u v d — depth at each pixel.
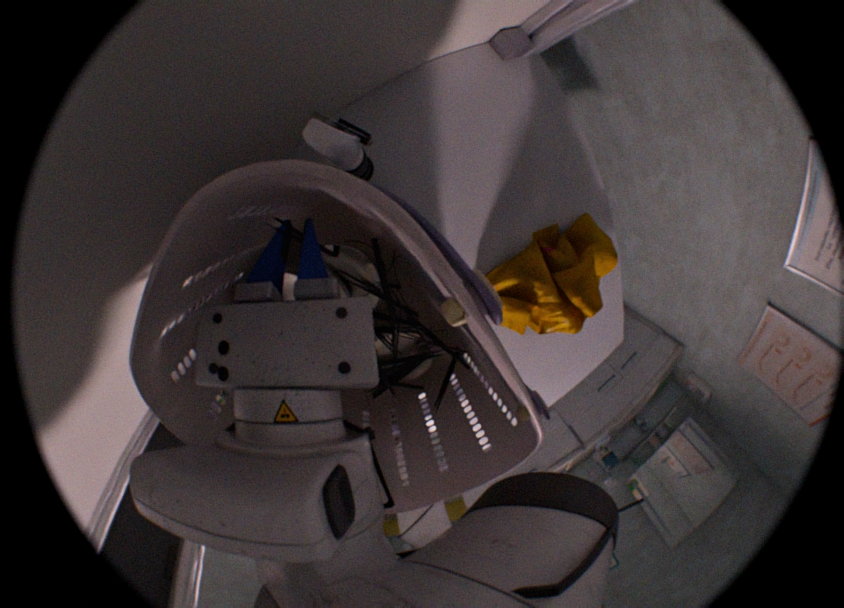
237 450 0.054
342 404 0.293
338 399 0.107
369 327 0.112
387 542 0.078
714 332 0.535
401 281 0.284
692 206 0.449
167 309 0.070
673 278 0.752
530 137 0.235
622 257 1.112
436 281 0.108
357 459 0.077
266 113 0.100
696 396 0.745
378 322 0.302
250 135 0.108
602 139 0.698
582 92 0.576
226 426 0.127
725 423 0.433
